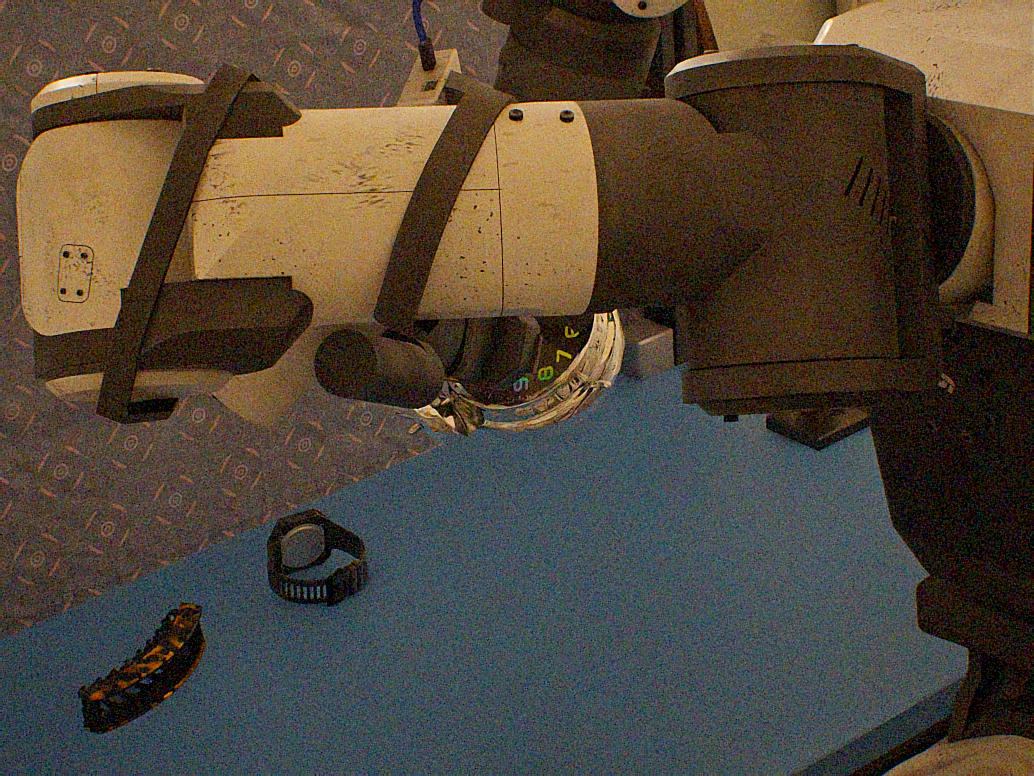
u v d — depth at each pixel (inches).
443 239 42.49
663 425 86.20
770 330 43.52
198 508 80.45
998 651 54.23
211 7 75.32
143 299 42.09
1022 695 55.36
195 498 80.26
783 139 43.54
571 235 42.88
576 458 84.59
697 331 44.52
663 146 43.30
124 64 74.02
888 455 51.97
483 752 70.21
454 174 42.34
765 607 75.72
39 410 75.65
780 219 43.52
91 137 43.10
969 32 47.46
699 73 44.07
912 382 44.86
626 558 78.74
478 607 76.84
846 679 72.11
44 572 77.47
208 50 75.69
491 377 60.28
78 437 76.81
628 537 79.85
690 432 85.63
